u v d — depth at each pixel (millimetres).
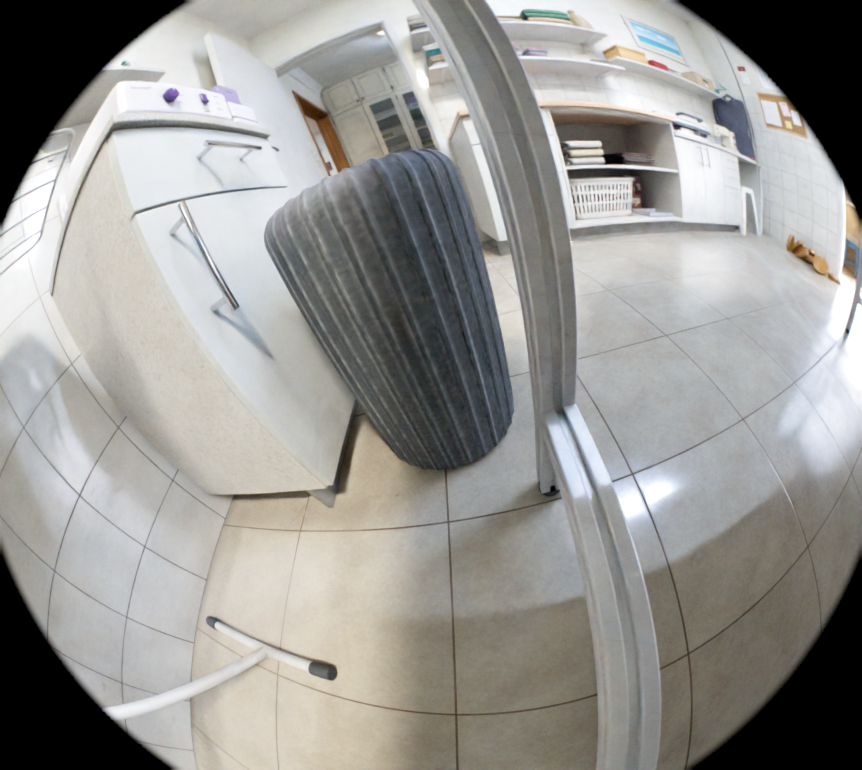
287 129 967
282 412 374
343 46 949
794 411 203
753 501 193
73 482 156
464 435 440
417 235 253
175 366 266
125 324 209
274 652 257
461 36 58
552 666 195
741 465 247
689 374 434
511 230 171
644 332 585
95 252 123
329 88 1679
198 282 241
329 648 281
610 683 68
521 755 87
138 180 109
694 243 937
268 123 764
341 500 520
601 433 439
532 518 377
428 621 299
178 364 264
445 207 255
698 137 579
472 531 395
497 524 391
